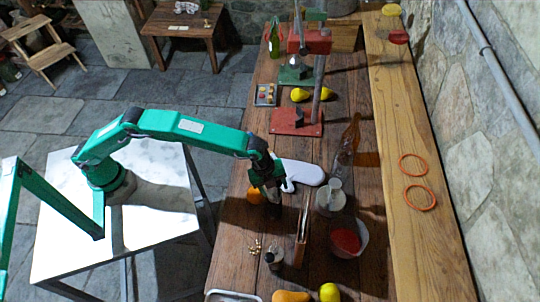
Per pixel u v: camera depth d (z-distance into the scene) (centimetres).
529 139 50.4
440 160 86.1
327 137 134.7
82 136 257.1
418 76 107.7
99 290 180.9
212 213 208.2
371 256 102.4
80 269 104.4
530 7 54.8
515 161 56.3
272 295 96.5
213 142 80.2
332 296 89.8
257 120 142.9
